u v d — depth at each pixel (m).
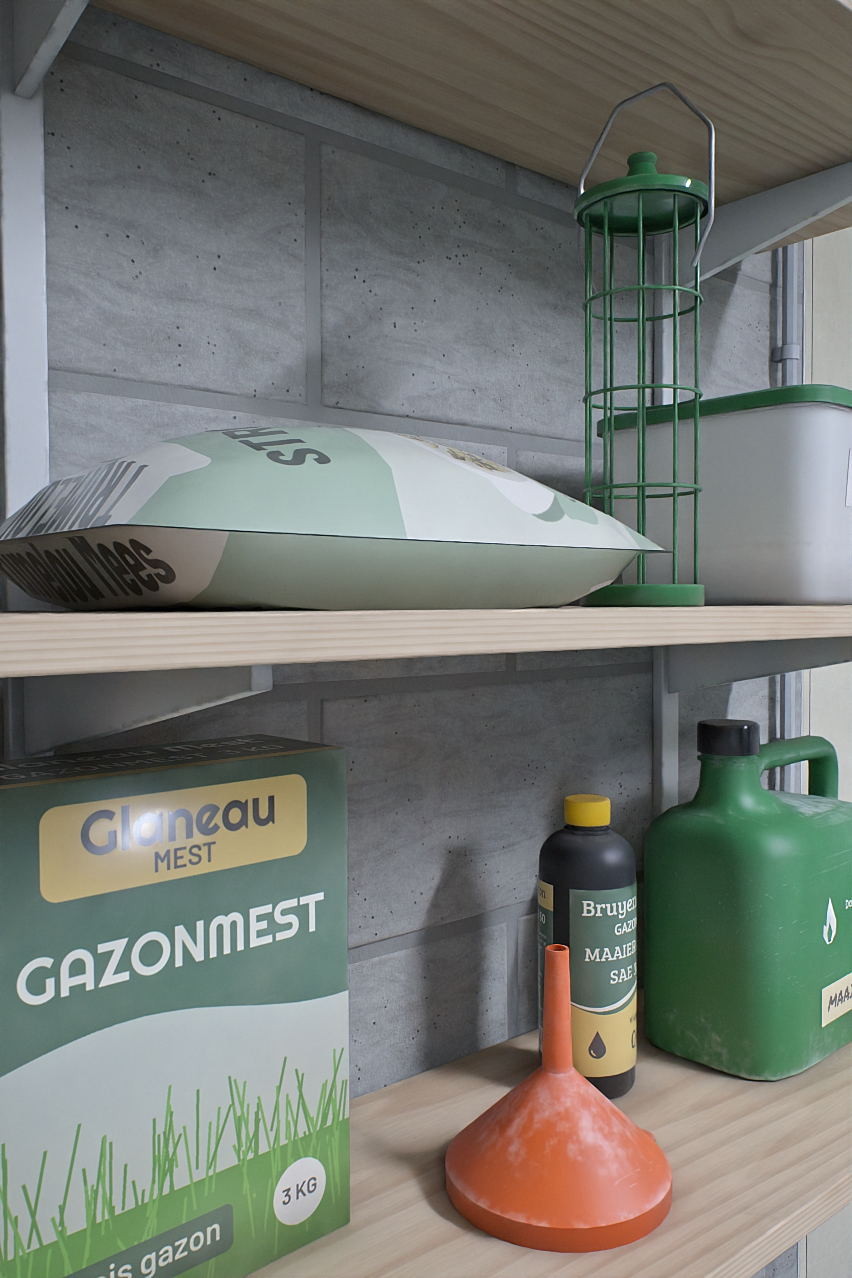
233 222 0.701
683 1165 0.670
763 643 0.917
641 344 0.636
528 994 0.901
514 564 0.505
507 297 0.867
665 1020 0.834
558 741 0.918
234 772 0.550
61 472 0.631
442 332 0.822
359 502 0.447
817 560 0.726
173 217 0.673
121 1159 0.511
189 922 0.534
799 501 0.718
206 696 0.435
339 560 0.436
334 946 0.596
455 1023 0.848
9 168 0.594
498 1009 0.879
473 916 0.859
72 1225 0.495
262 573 0.416
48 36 0.555
